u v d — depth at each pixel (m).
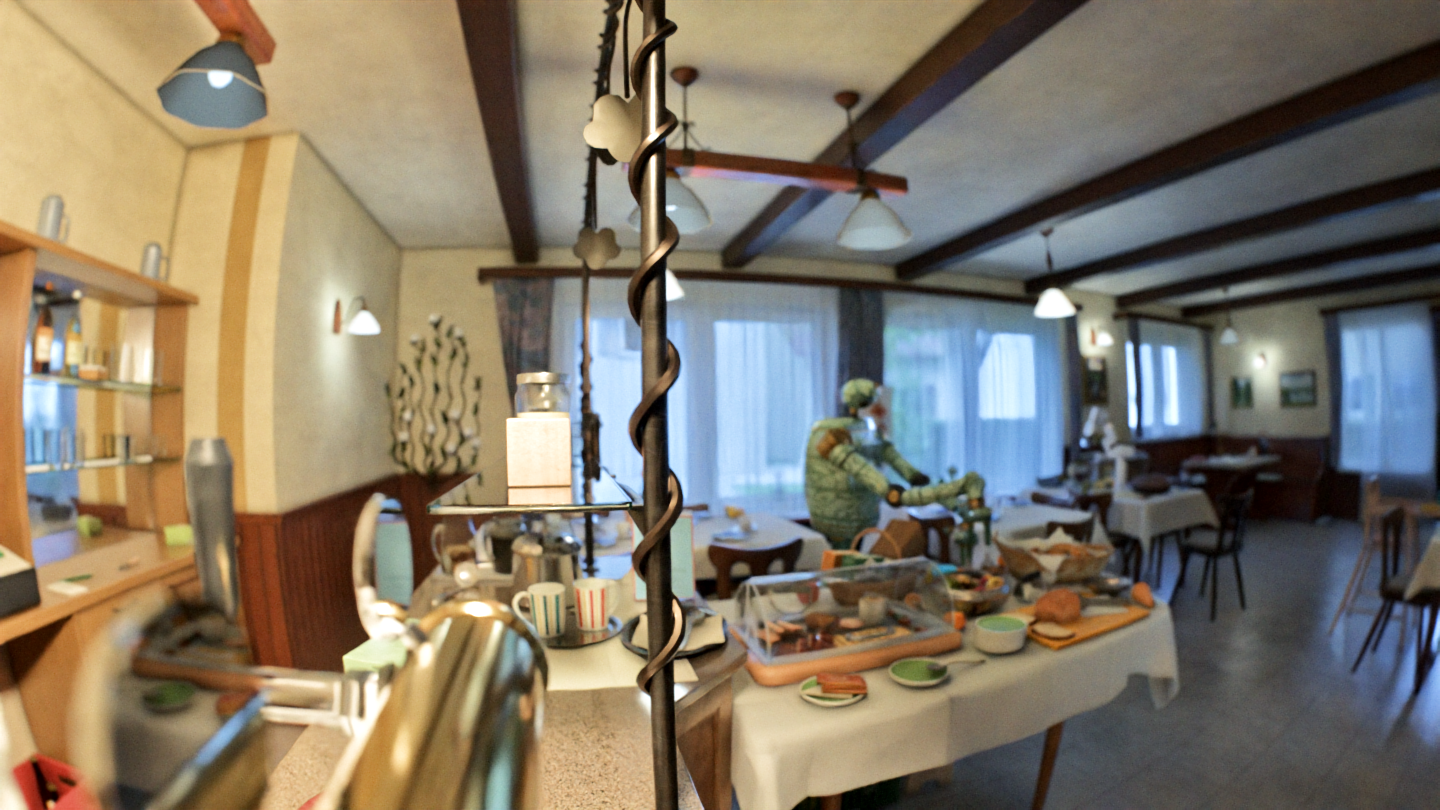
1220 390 5.930
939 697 1.130
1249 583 3.046
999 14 1.404
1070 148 2.414
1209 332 5.928
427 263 4.110
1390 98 0.929
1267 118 1.557
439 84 1.969
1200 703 1.813
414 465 3.889
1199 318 6.125
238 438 2.041
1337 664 1.589
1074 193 2.880
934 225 3.831
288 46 1.503
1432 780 0.560
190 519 0.226
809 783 1.058
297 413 2.344
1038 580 1.688
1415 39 0.668
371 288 3.427
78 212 1.289
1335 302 4.063
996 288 5.220
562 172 2.968
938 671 1.239
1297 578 2.837
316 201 2.427
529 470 0.628
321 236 2.541
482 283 4.171
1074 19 1.445
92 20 0.945
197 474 0.225
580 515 3.735
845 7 1.603
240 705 0.106
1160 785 1.385
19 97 0.835
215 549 0.229
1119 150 2.328
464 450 4.146
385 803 0.126
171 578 1.478
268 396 2.080
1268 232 2.641
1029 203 3.240
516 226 3.407
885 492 2.037
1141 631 1.290
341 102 1.958
